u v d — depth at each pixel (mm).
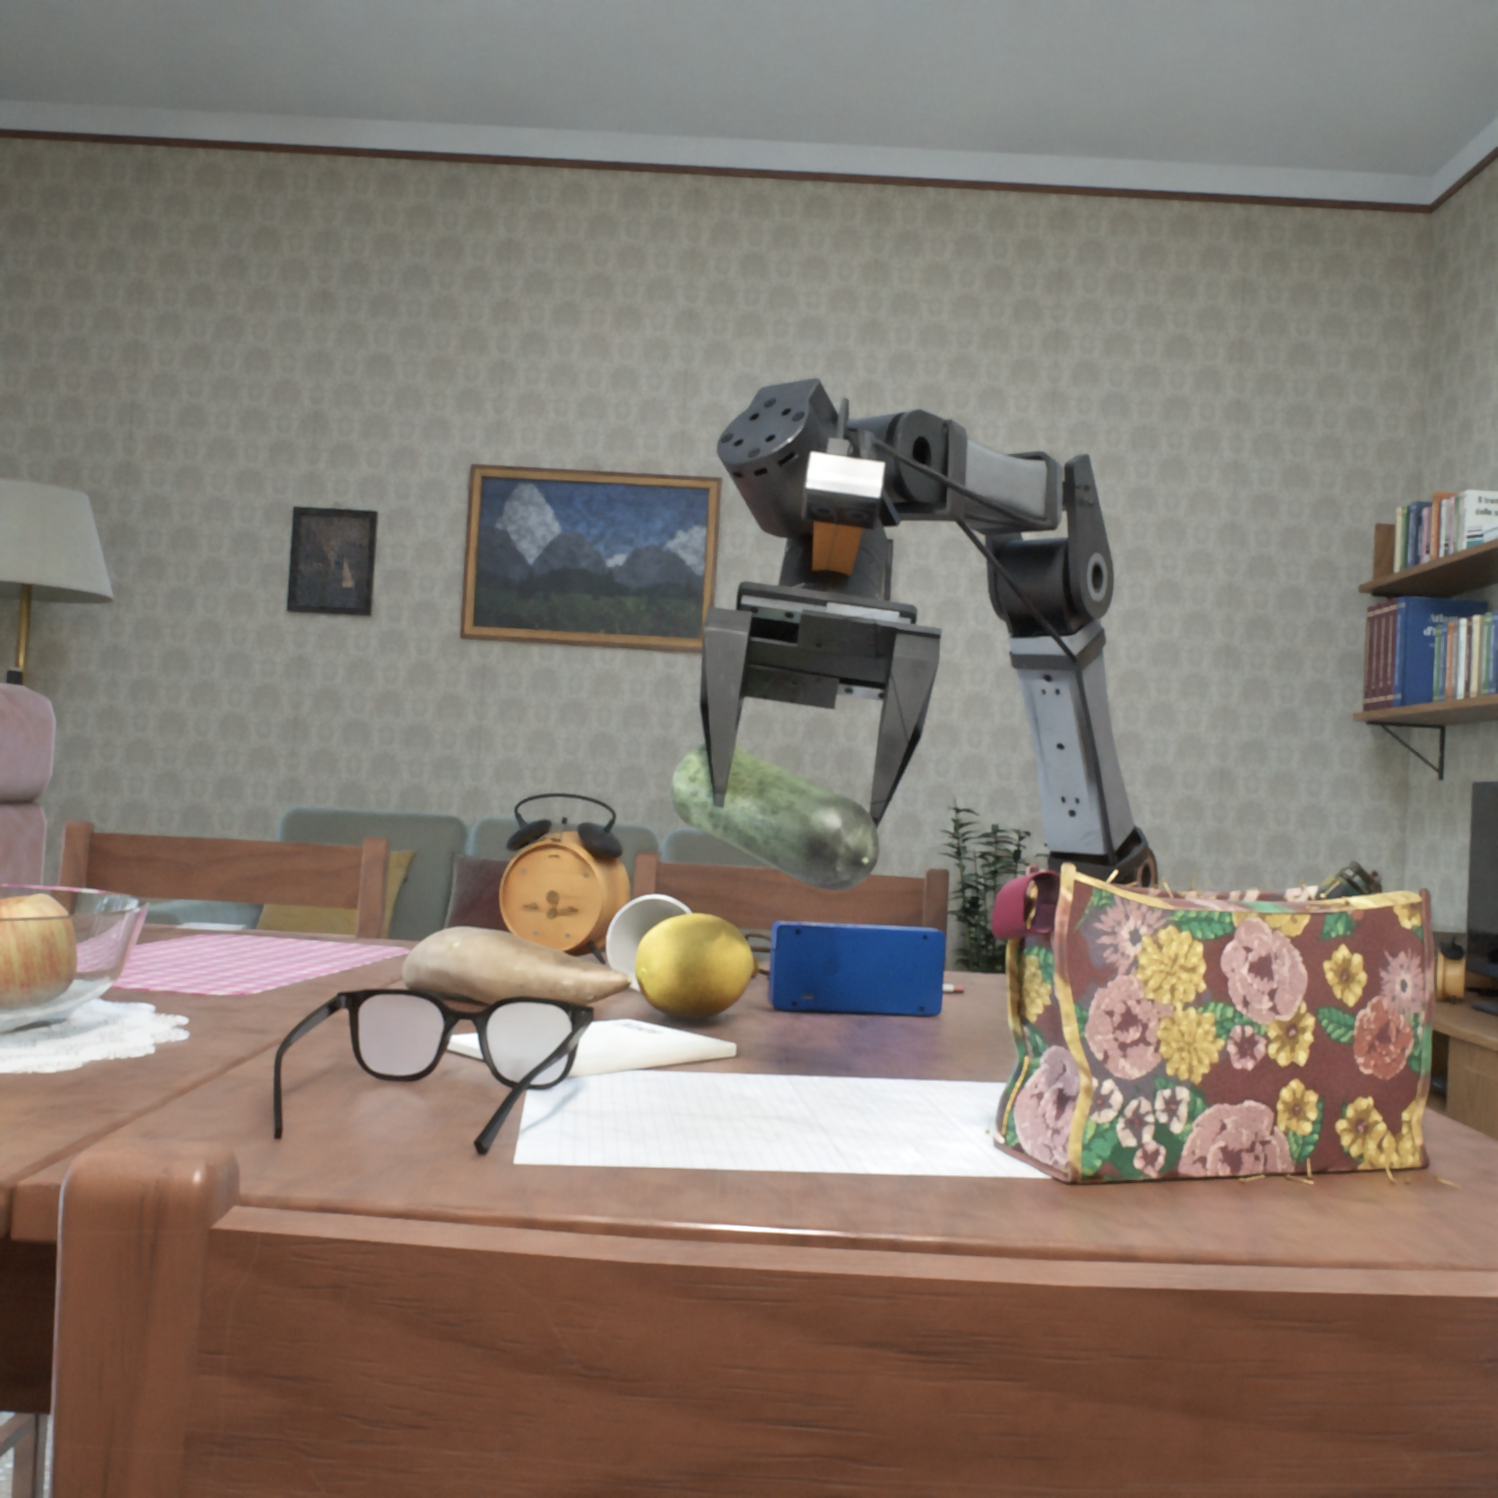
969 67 3630
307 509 4052
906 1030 1034
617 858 1345
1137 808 4031
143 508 4072
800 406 804
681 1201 571
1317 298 4075
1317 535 4054
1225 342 4073
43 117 4110
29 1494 1632
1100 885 653
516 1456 263
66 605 4065
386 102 3996
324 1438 266
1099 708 1123
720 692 770
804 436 791
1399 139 3881
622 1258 264
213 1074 762
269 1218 276
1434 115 3741
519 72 3785
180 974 1101
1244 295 4077
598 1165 618
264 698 4053
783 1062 882
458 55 3714
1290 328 4073
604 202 4094
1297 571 4051
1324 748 4034
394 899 3641
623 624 4047
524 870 1326
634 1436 262
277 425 4078
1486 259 3748
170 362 4086
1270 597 4049
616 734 4045
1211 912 672
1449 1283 277
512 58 3714
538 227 4093
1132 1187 632
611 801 4039
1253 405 4066
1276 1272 278
